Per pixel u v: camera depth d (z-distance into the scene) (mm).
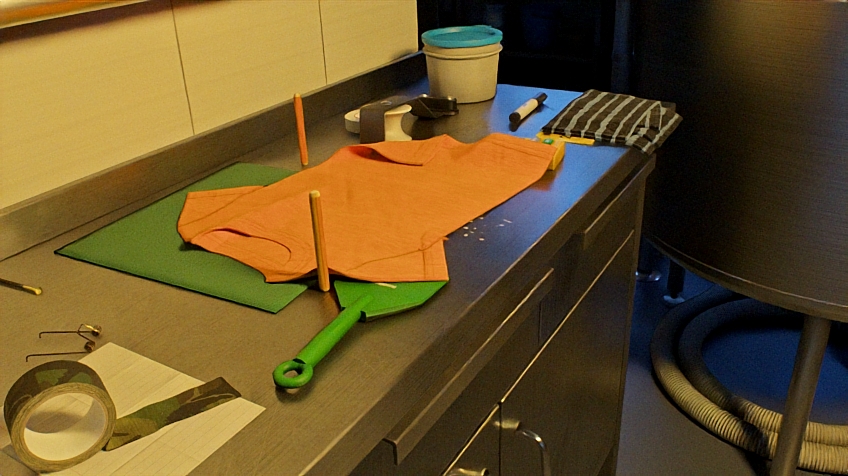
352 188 893
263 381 557
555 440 1072
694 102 1360
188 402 535
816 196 1229
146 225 827
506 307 734
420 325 619
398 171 946
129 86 877
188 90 956
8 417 456
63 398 545
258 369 571
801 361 1377
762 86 1231
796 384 1399
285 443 493
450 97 1175
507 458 900
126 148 891
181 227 809
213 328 628
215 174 968
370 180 914
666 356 1897
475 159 956
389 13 1314
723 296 2185
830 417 1742
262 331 620
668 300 2230
